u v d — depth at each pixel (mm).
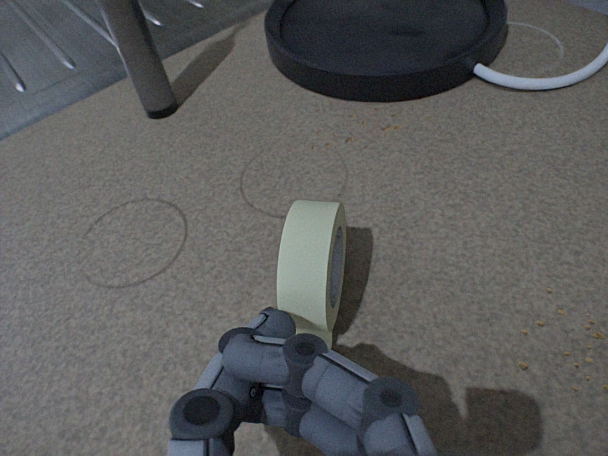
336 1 379
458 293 217
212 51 381
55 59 413
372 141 290
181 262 246
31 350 222
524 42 341
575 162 260
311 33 350
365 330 210
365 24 350
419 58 314
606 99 291
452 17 344
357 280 227
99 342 221
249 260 242
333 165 280
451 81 308
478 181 259
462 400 186
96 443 191
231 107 329
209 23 407
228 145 303
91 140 323
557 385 185
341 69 317
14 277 252
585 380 185
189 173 290
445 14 347
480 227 239
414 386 192
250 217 261
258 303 225
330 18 362
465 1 357
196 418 124
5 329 231
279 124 311
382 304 218
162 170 294
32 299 242
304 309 180
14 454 191
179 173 291
